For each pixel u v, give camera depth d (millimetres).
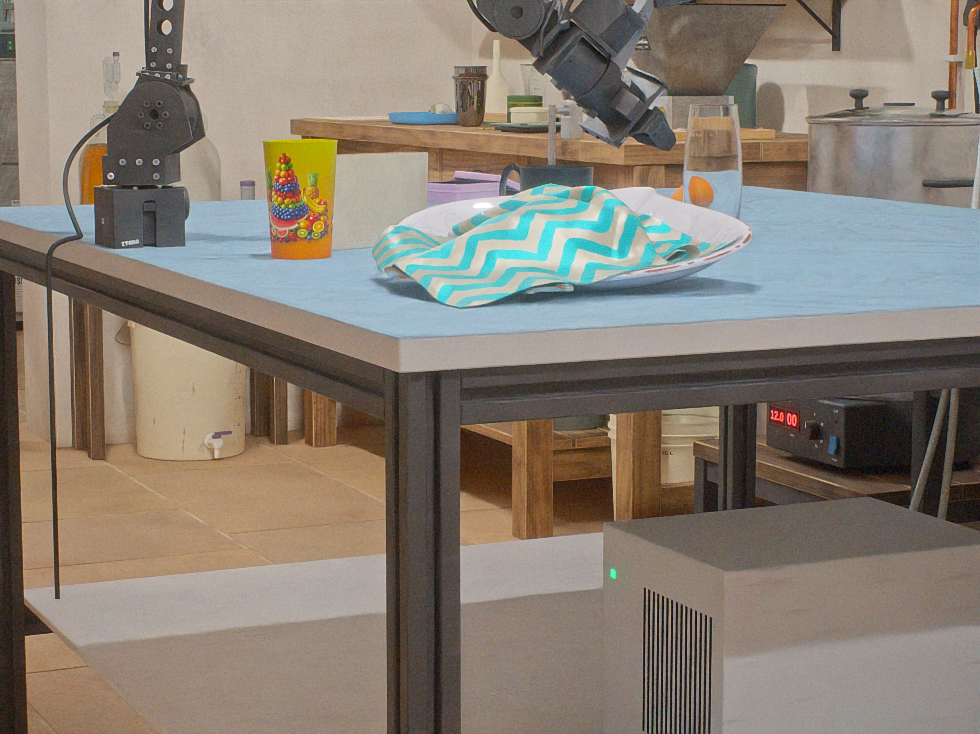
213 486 5306
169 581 3341
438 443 1770
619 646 2465
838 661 2317
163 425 5625
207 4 5840
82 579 4365
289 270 2273
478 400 1785
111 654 2934
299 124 5701
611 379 1835
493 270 2016
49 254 2539
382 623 3094
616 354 1810
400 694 1796
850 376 1921
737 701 2271
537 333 1778
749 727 2281
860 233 2740
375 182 2526
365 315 1881
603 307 1939
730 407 3714
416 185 2562
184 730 2604
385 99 6082
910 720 2365
